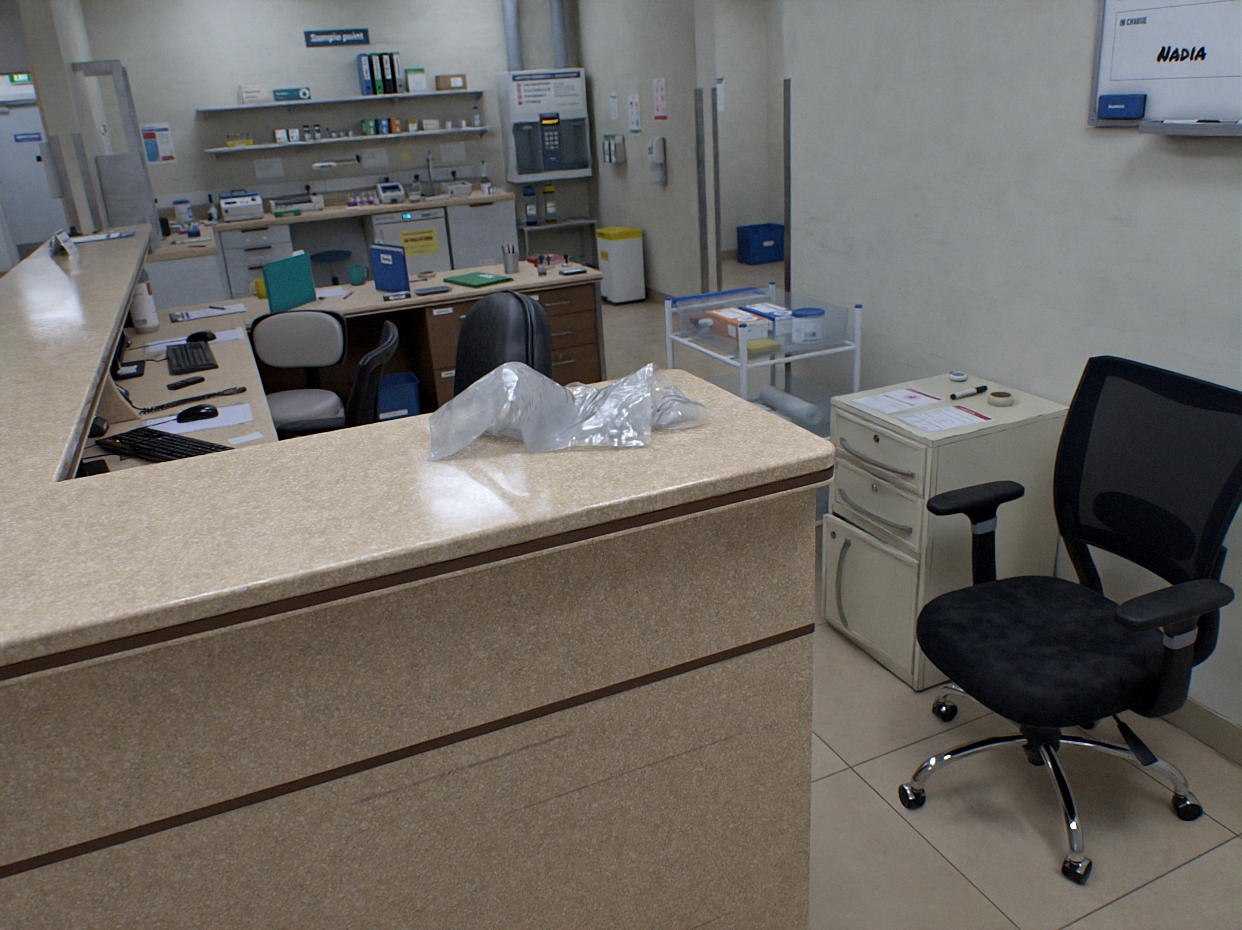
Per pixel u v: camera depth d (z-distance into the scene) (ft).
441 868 3.609
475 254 25.571
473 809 3.583
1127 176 7.281
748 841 4.252
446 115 25.993
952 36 8.634
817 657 9.188
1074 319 8.033
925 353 9.882
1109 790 7.210
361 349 16.060
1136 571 7.953
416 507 3.348
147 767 3.013
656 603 3.630
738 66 28.989
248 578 2.906
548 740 3.625
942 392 8.789
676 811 4.013
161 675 2.940
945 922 6.177
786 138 11.383
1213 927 5.968
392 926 3.601
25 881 2.963
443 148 26.219
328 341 12.564
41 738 2.848
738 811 4.165
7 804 2.866
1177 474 6.459
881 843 6.873
